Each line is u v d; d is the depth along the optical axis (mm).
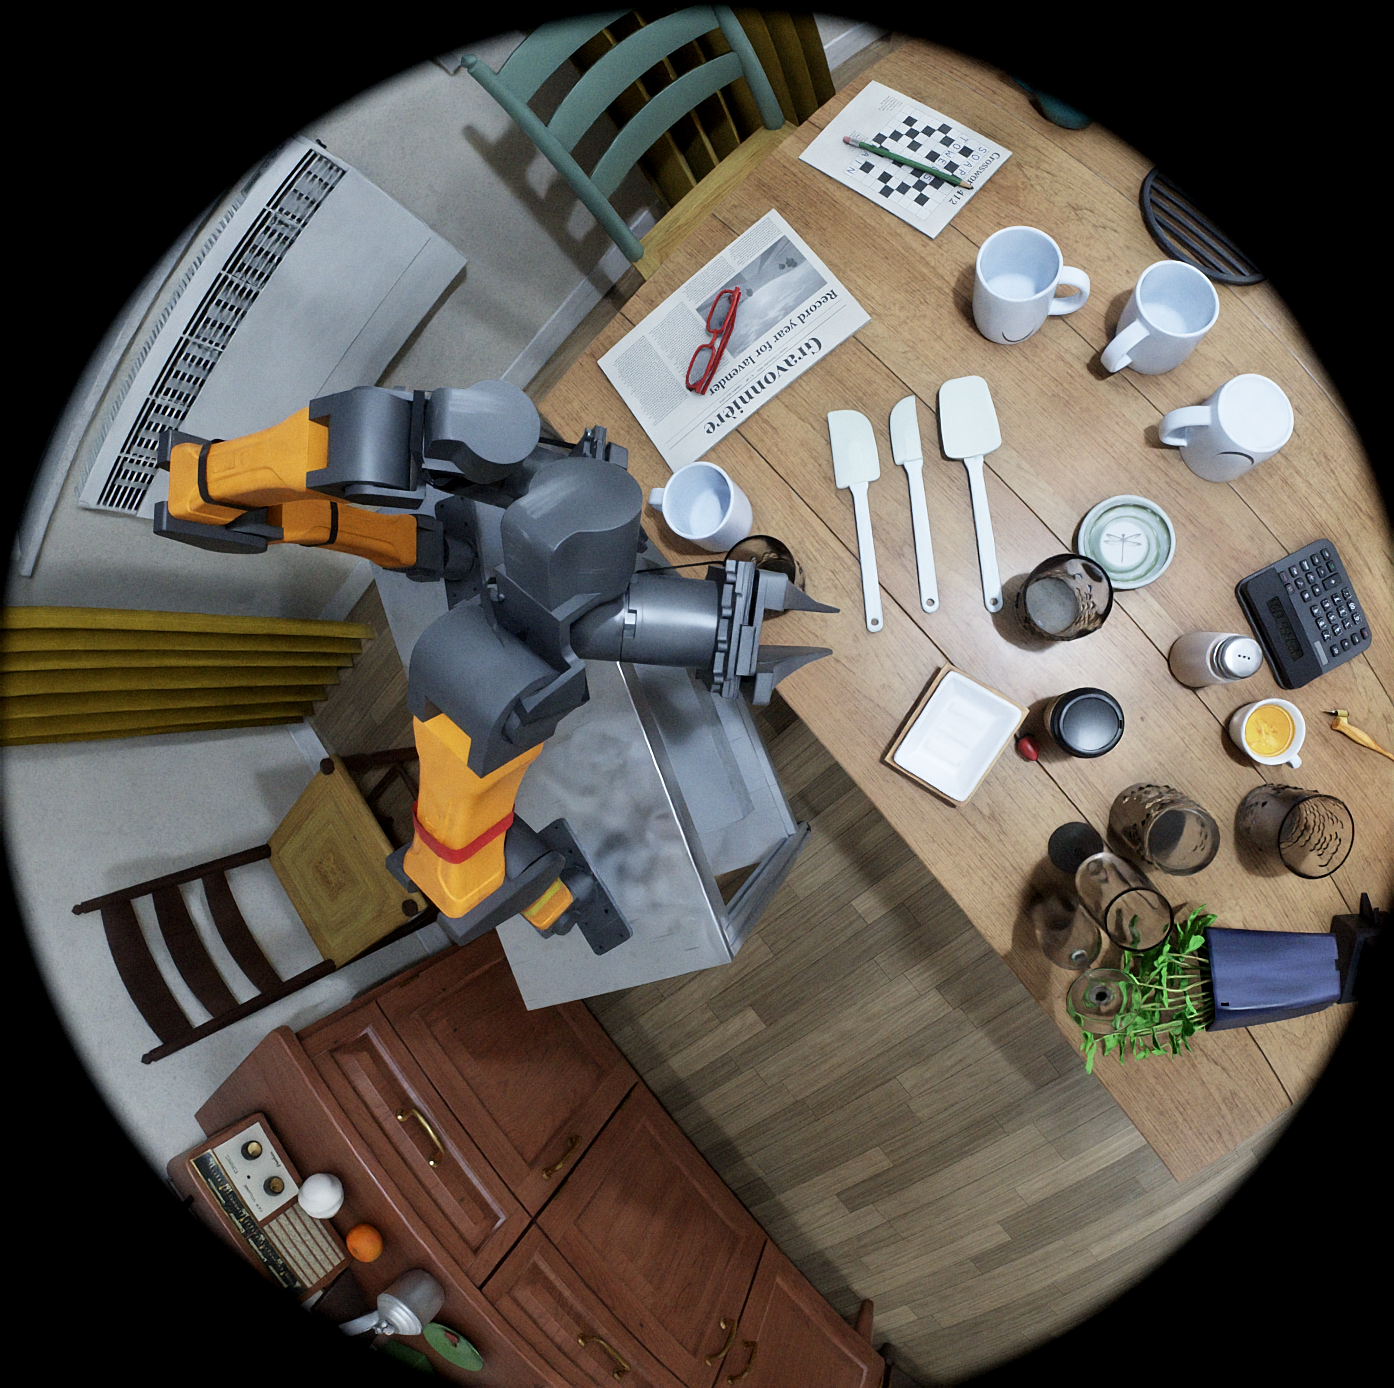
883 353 675
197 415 1038
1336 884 555
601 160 893
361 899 1405
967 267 637
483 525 910
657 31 738
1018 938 671
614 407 787
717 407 737
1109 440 607
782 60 1090
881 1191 1499
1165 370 568
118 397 925
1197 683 569
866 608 696
